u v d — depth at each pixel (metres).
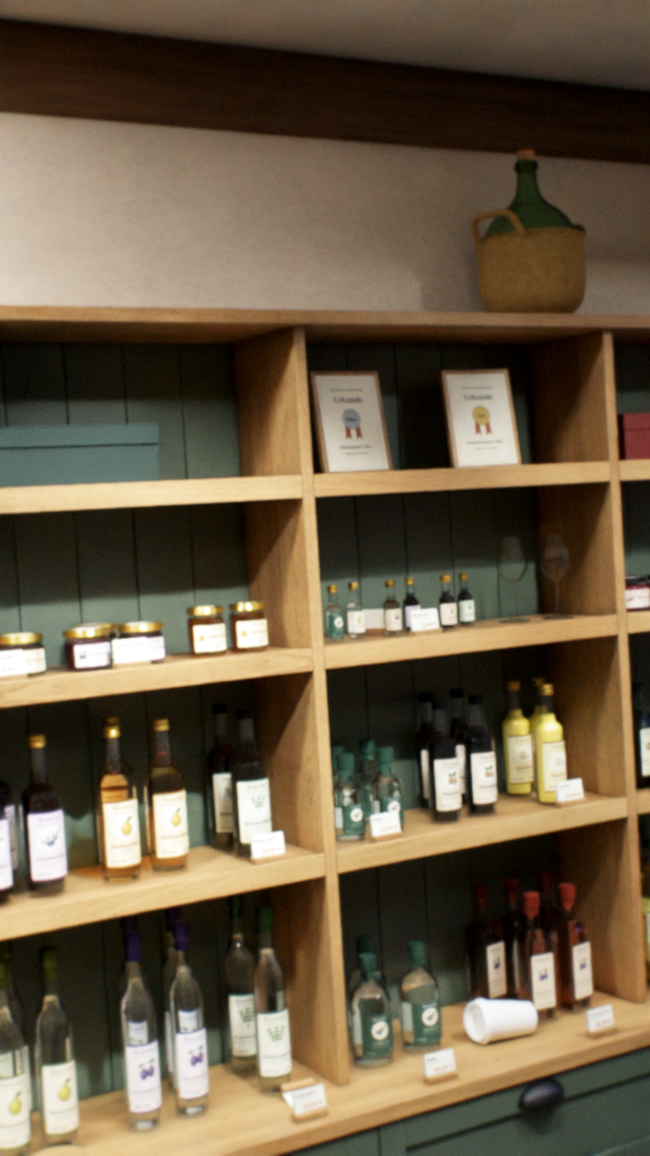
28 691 2.335
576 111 3.153
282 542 2.652
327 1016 2.638
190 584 2.726
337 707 2.881
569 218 3.163
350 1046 2.817
